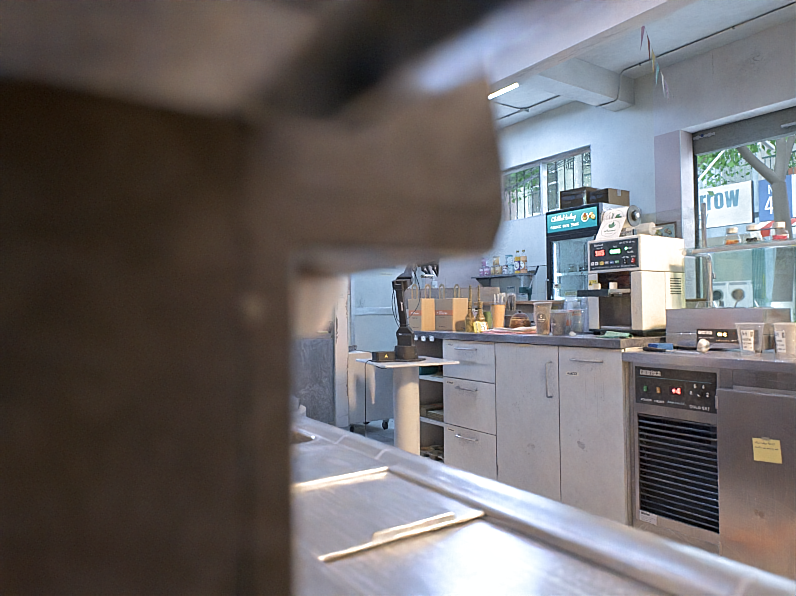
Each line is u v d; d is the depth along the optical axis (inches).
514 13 3.61
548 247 218.07
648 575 21.16
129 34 4.75
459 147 7.85
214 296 6.25
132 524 5.81
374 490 31.81
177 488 6.02
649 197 212.29
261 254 6.51
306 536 25.45
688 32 181.12
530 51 128.91
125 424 5.81
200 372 6.16
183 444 6.06
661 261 104.71
